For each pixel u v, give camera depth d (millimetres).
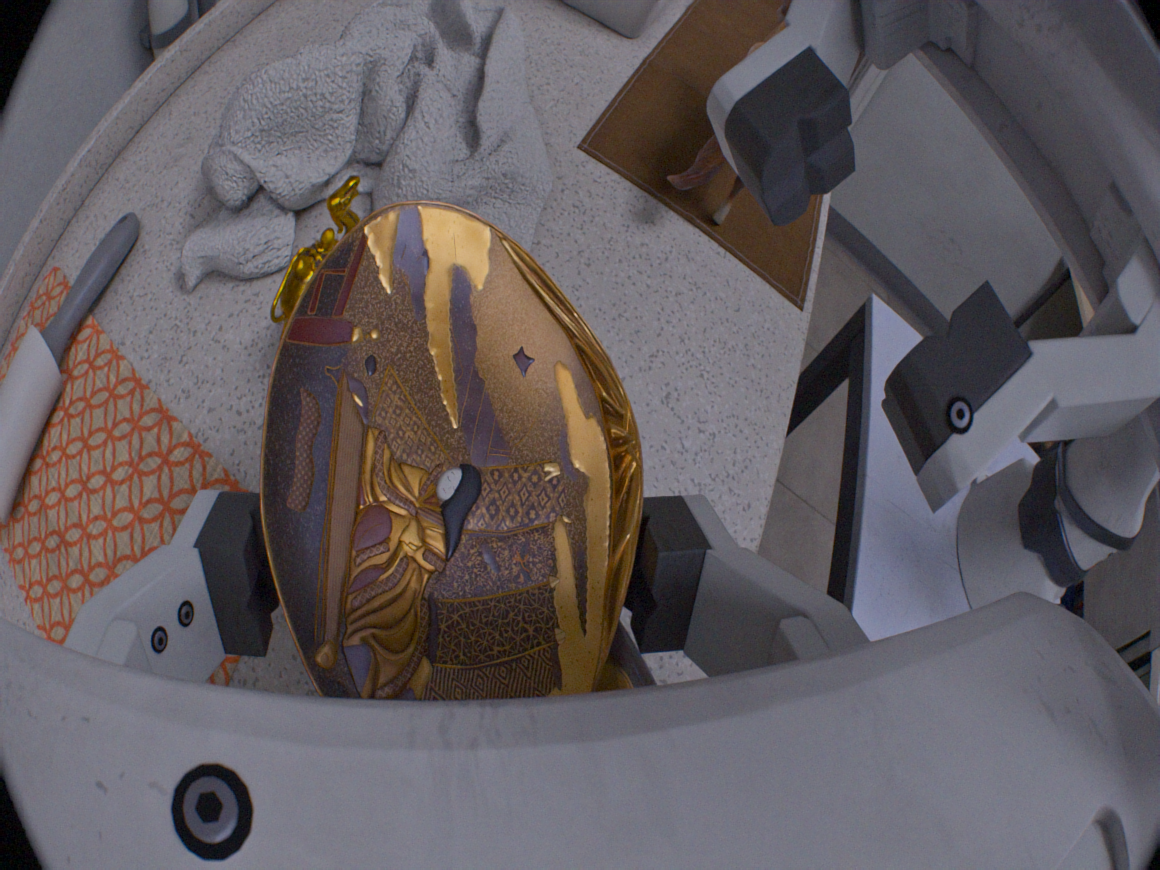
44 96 203
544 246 390
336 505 79
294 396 76
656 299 403
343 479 80
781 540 1460
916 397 57
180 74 340
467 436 90
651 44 532
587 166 432
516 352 95
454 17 412
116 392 257
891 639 61
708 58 554
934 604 478
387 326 86
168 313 288
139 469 251
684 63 534
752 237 459
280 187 289
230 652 75
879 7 68
